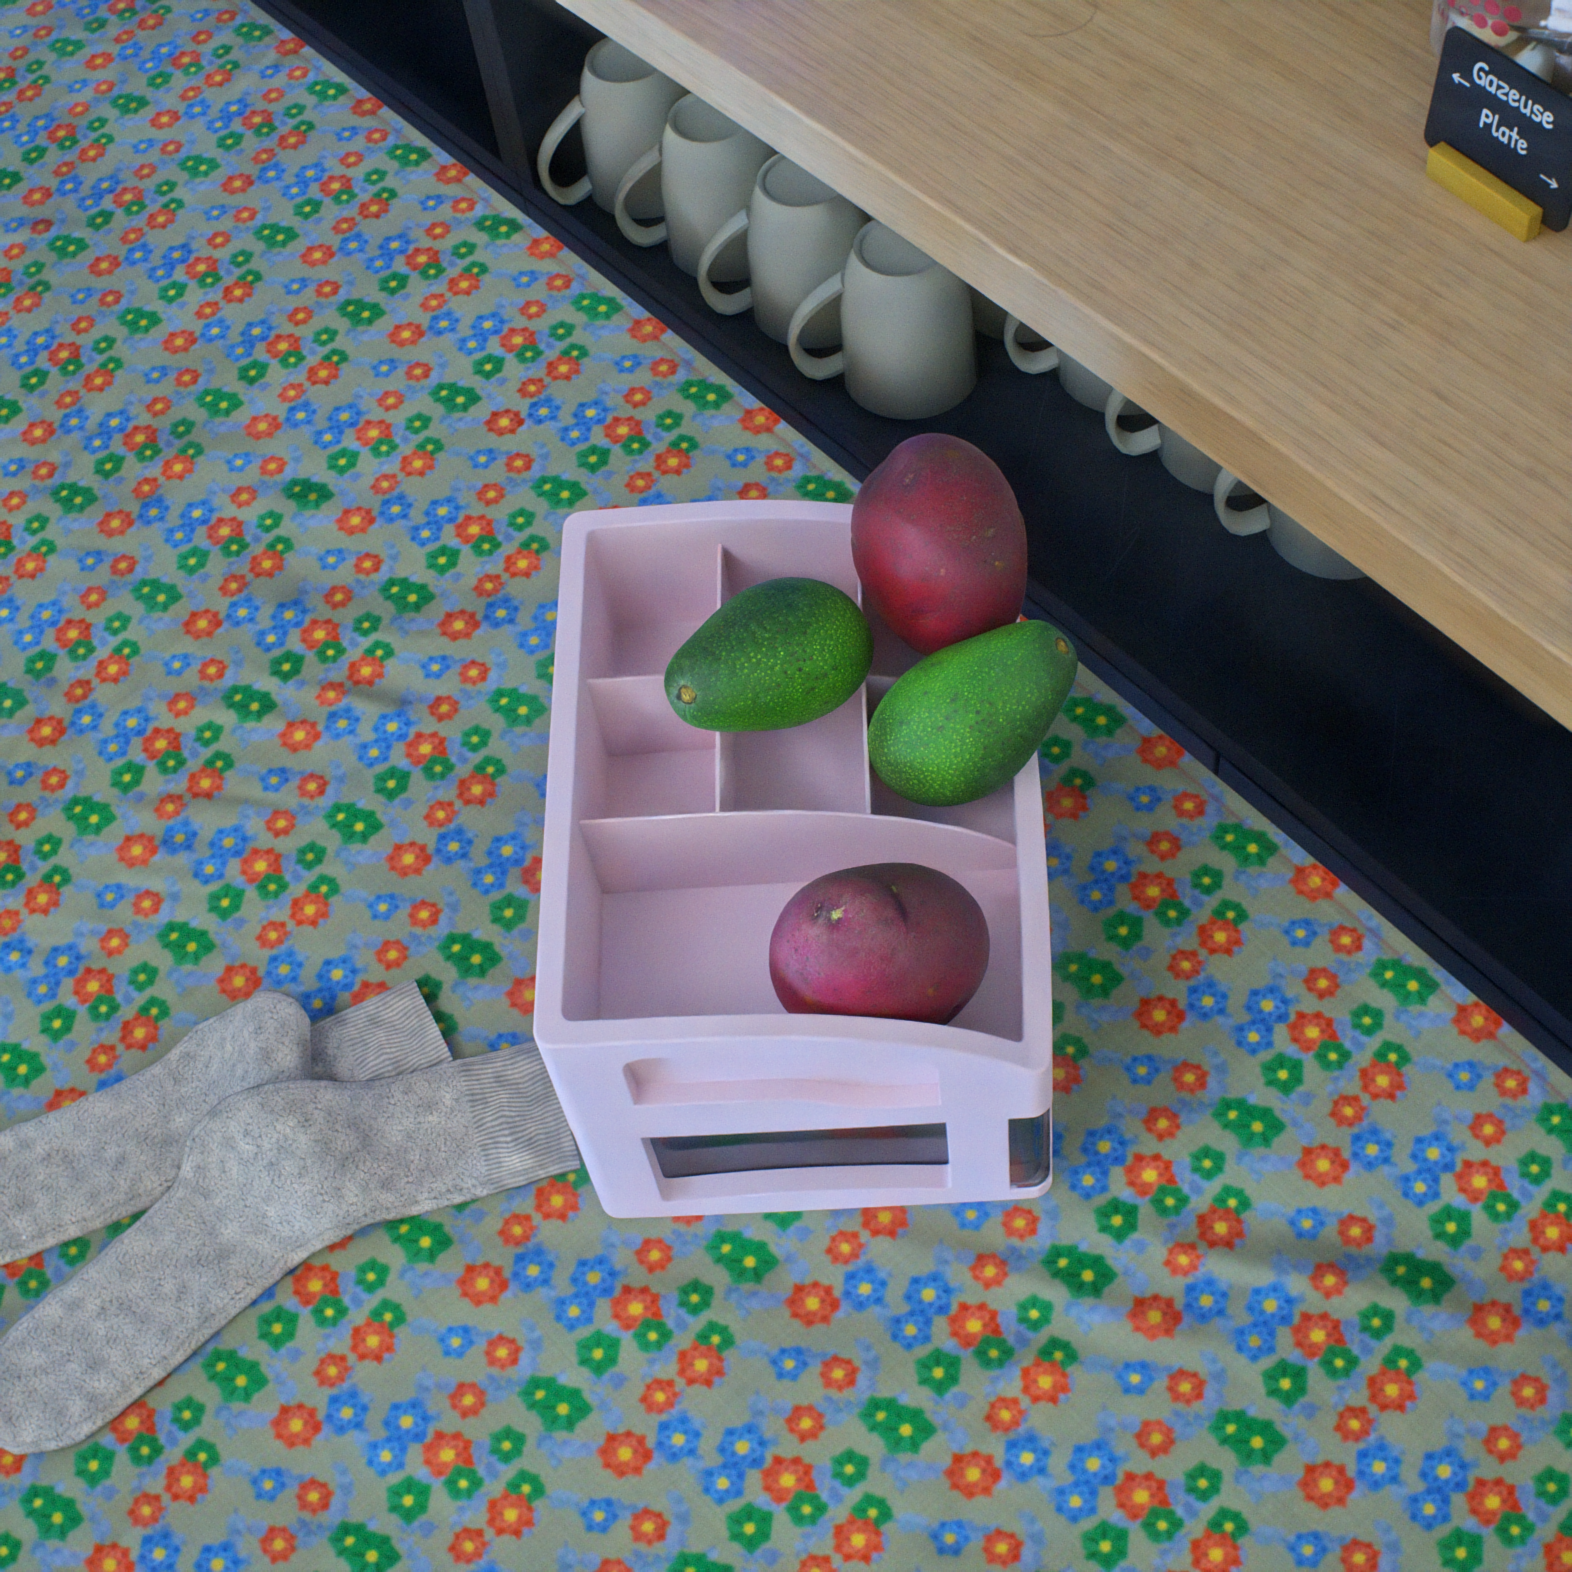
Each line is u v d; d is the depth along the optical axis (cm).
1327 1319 83.6
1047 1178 87.3
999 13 114.7
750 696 82.8
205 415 117.7
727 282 143.4
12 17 142.2
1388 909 116.3
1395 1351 82.5
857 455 135.9
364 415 116.2
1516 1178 85.8
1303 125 107.4
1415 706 119.4
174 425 117.5
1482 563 91.0
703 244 141.3
